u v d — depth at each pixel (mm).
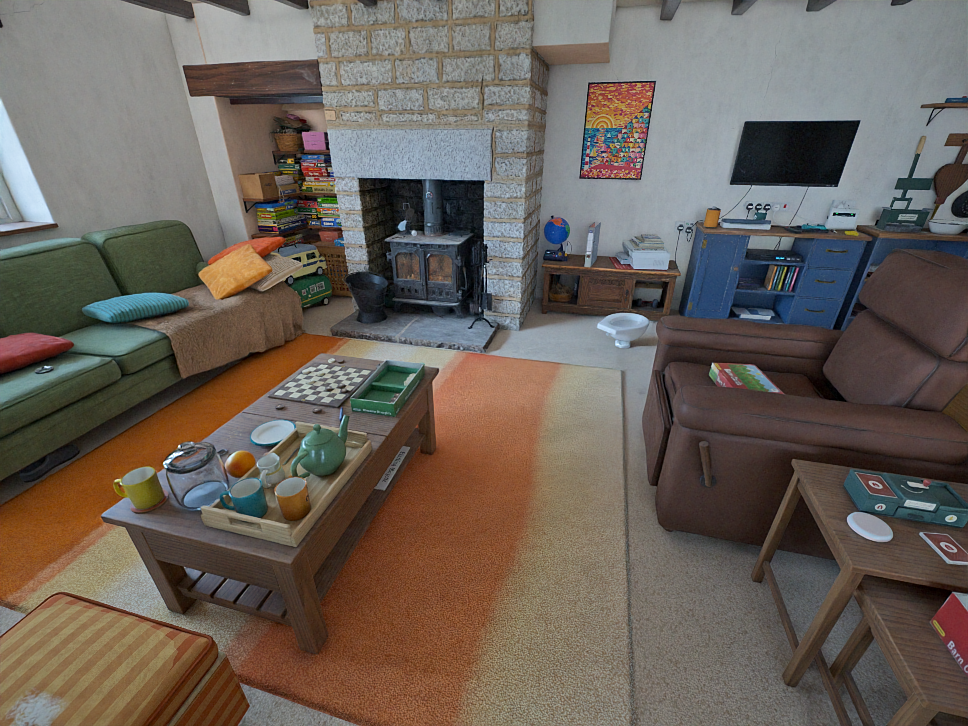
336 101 3151
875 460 1365
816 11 2950
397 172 3270
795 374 1955
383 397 1789
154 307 2541
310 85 3141
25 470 2030
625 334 3148
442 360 3110
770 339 1968
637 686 1266
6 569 1601
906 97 3028
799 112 3208
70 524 1788
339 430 1456
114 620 1017
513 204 3167
